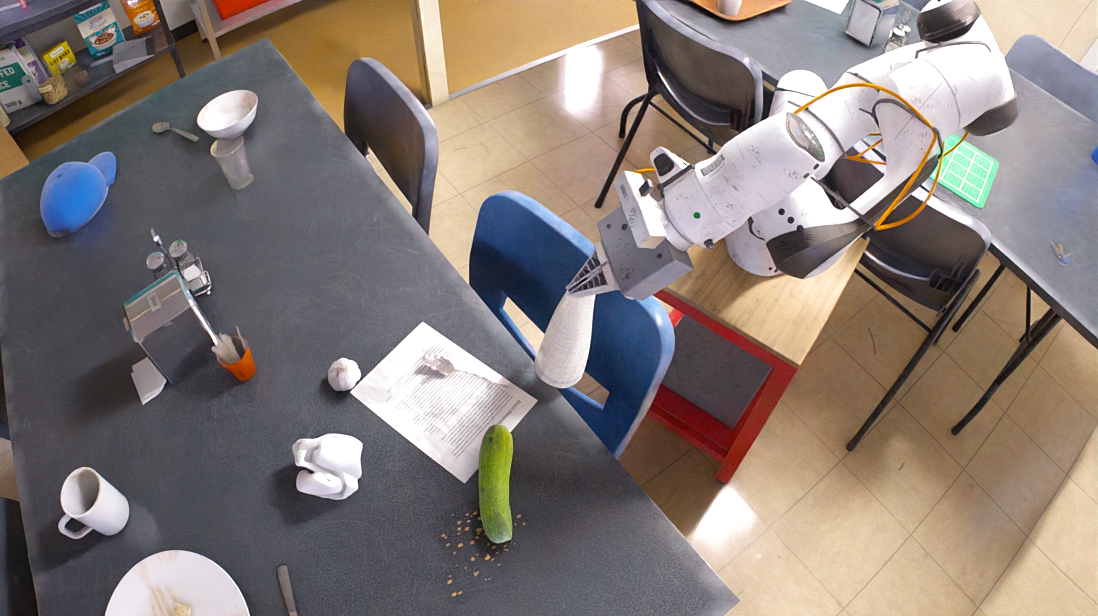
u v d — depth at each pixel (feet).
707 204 2.312
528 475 2.964
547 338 3.044
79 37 8.965
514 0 10.490
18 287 3.660
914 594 4.709
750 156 2.197
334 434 2.872
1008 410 5.739
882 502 5.249
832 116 3.130
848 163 4.320
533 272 3.804
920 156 2.295
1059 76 5.345
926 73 2.261
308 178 4.188
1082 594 4.545
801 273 2.447
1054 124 4.830
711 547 5.091
